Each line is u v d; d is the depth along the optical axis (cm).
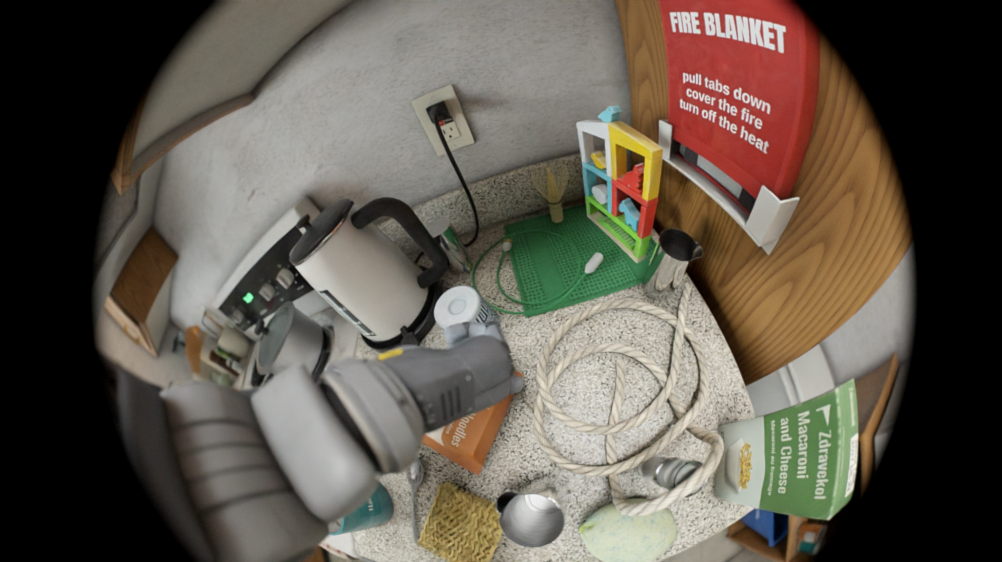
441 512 18.4
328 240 21.8
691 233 29.1
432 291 38.8
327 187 35.0
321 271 22.8
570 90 28.6
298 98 19.6
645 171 20.8
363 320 29.9
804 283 9.8
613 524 11.8
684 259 24.2
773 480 5.3
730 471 11.4
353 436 6.9
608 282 32.3
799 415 5.5
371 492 7.0
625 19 15.2
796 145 5.2
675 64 12.3
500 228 46.4
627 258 33.6
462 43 20.9
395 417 8.1
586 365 27.0
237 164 22.0
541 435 22.8
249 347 57.3
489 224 48.2
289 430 5.4
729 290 23.0
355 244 24.8
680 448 17.5
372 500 18.7
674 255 25.8
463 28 18.8
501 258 40.4
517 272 38.2
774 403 37.4
